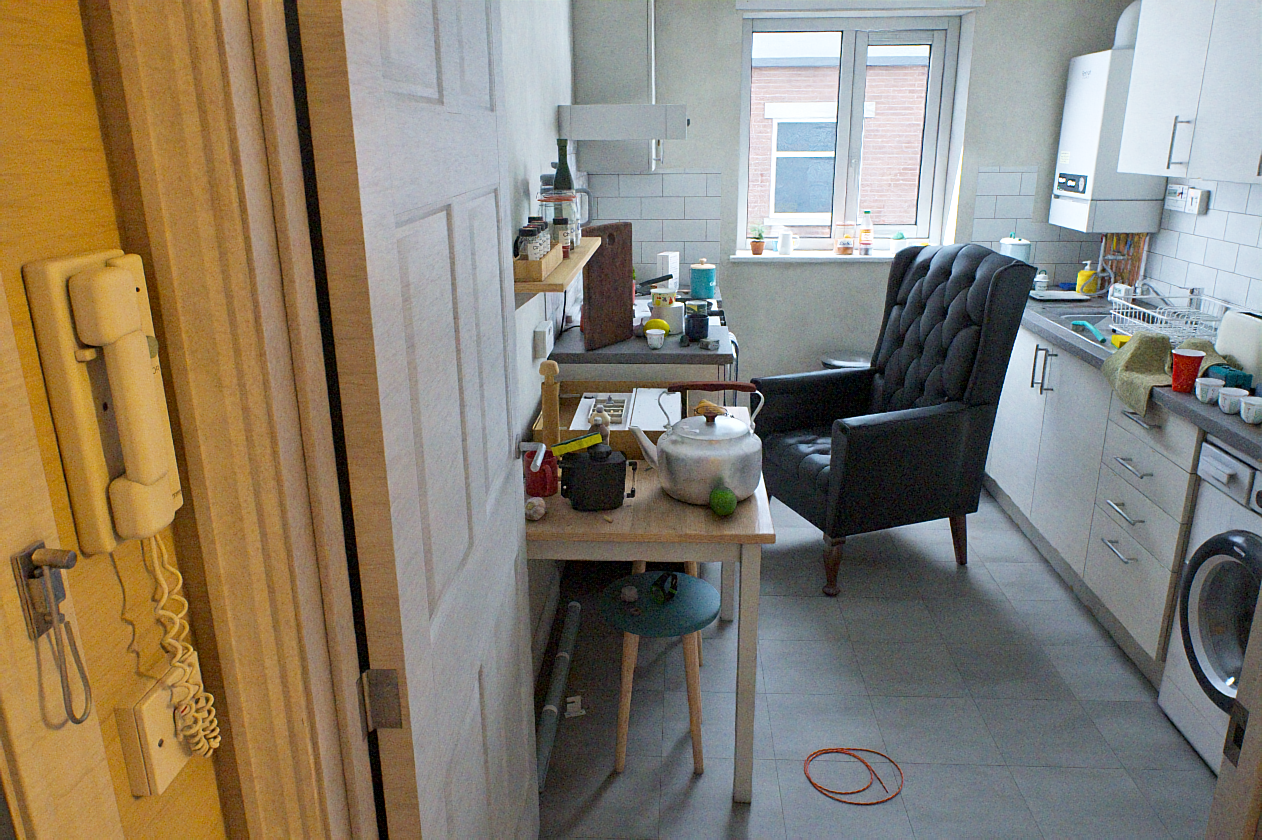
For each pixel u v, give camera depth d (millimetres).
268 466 793
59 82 664
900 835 2183
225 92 708
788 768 2415
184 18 684
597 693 2745
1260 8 2590
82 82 690
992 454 4001
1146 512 2670
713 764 2433
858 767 2417
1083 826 2207
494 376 1593
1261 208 3076
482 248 1483
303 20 811
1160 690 2629
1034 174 4119
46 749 641
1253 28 2622
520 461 1894
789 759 2450
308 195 1105
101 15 695
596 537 2058
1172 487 2529
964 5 3913
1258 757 900
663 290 3330
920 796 2310
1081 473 3107
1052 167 4111
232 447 782
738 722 2220
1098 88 3647
